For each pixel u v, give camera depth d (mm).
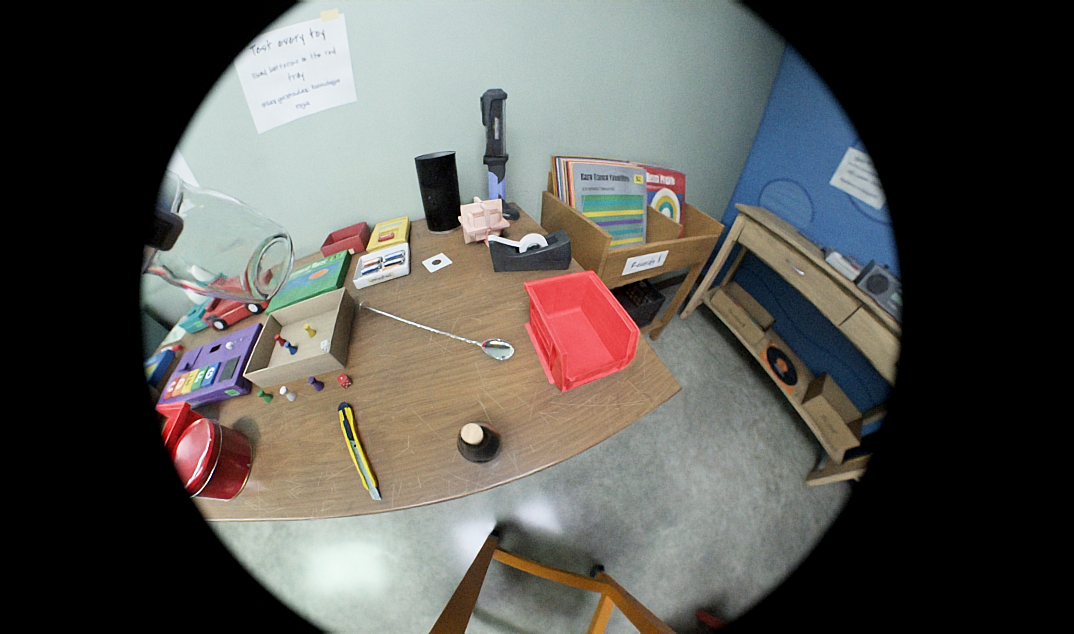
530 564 411
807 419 588
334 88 278
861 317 337
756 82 505
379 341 319
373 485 172
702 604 299
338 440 206
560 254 418
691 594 340
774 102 564
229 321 301
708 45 381
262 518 109
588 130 597
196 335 275
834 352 632
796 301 858
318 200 443
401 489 181
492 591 434
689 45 385
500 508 674
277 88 209
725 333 1276
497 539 530
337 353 270
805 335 817
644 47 394
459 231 559
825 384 624
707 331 1293
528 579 471
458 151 531
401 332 333
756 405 878
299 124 292
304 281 384
